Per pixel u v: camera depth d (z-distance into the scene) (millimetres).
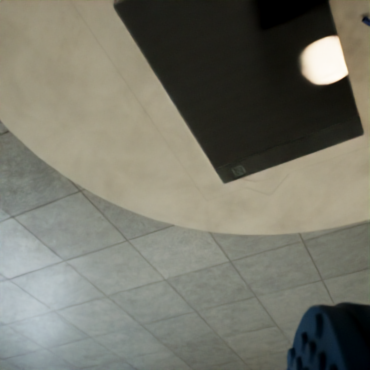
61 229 1741
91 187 523
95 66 407
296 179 512
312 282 2012
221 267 1928
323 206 546
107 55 399
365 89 424
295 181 515
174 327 2331
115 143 474
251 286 2038
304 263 1904
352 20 375
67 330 2360
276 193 529
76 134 465
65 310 2205
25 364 2682
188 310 2201
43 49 395
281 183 517
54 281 2013
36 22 377
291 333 2377
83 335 2401
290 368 65
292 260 1888
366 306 50
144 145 476
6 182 1553
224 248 1828
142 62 404
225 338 2422
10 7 368
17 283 2026
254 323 2296
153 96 431
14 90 426
